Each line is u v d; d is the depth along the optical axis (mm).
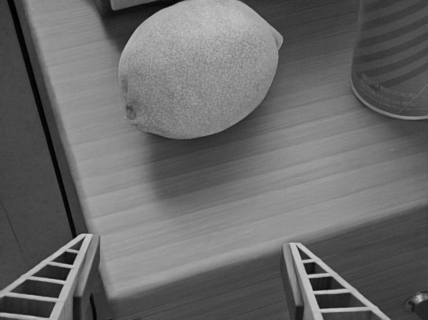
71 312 165
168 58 376
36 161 907
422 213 394
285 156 415
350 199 393
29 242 1009
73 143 428
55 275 175
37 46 489
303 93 448
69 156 422
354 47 436
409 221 395
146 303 366
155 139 427
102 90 457
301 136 425
